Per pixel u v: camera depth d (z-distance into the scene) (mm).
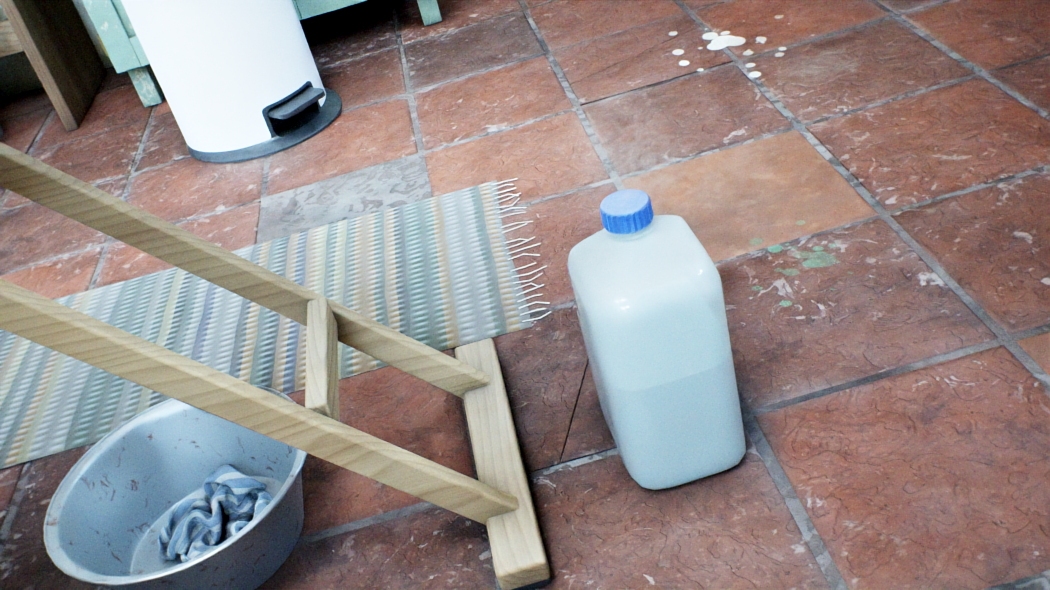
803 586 938
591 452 1141
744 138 1632
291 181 1907
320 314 1095
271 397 942
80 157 2273
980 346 1135
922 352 1146
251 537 1036
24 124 2555
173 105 2053
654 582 980
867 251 1319
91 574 1014
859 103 1634
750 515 1018
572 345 1305
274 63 2000
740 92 1764
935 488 991
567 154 1731
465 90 2059
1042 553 906
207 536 1146
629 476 1099
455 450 1198
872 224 1364
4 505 1318
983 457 1007
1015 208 1317
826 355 1179
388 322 1440
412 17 2507
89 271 1804
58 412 1456
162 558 1157
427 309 1444
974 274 1231
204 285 1656
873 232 1349
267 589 1091
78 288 1761
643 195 983
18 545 1247
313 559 1111
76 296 1735
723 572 971
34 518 1282
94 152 2277
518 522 1033
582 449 1148
